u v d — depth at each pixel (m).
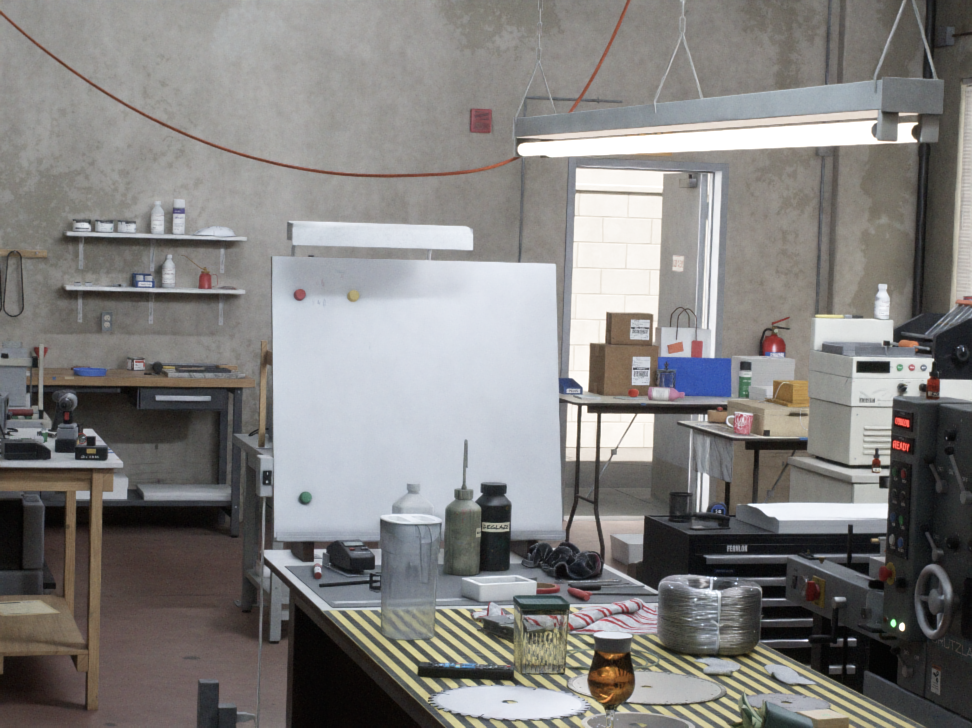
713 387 12.282
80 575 11.059
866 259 13.894
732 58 13.679
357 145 13.124
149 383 12.245
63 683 8.586
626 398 11.877
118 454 12.899
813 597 6.340
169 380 12.272
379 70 13.125
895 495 5.711
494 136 13.332
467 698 4.159
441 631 4.830
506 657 4.571
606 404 11.629
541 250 13.458
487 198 13.348
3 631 8.425
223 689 8.574
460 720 3.992
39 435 8.898
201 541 12.300
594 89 13.469
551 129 5.884
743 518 7.869
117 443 12.893
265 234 13.024
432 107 13.222
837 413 8.788
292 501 5.733
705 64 13.637
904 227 13.944
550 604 4.392
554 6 13.368
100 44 12.704
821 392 8.927
